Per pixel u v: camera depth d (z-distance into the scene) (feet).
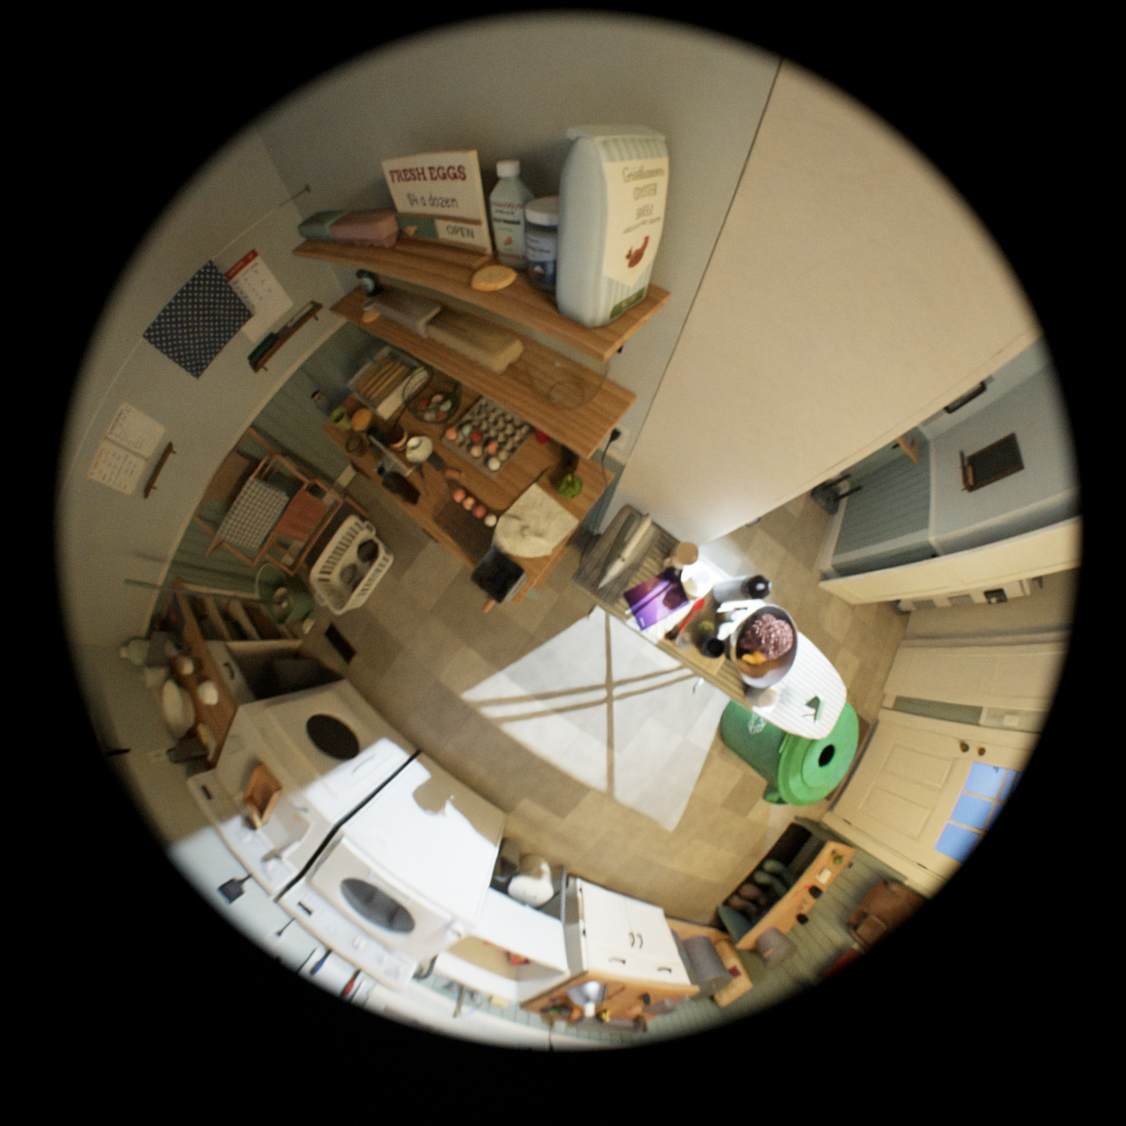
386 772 3.869
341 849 2.067
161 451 2.133
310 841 2.086
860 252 0.589
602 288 1.042
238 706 2.708
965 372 0.540
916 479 4.022
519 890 3.577
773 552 6.399
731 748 4.838
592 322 1.217
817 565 6.331
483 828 3.959
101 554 1.386
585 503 3.609
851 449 1.348
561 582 6.157
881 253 0.525
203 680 2.587
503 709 5.466
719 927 3.588
